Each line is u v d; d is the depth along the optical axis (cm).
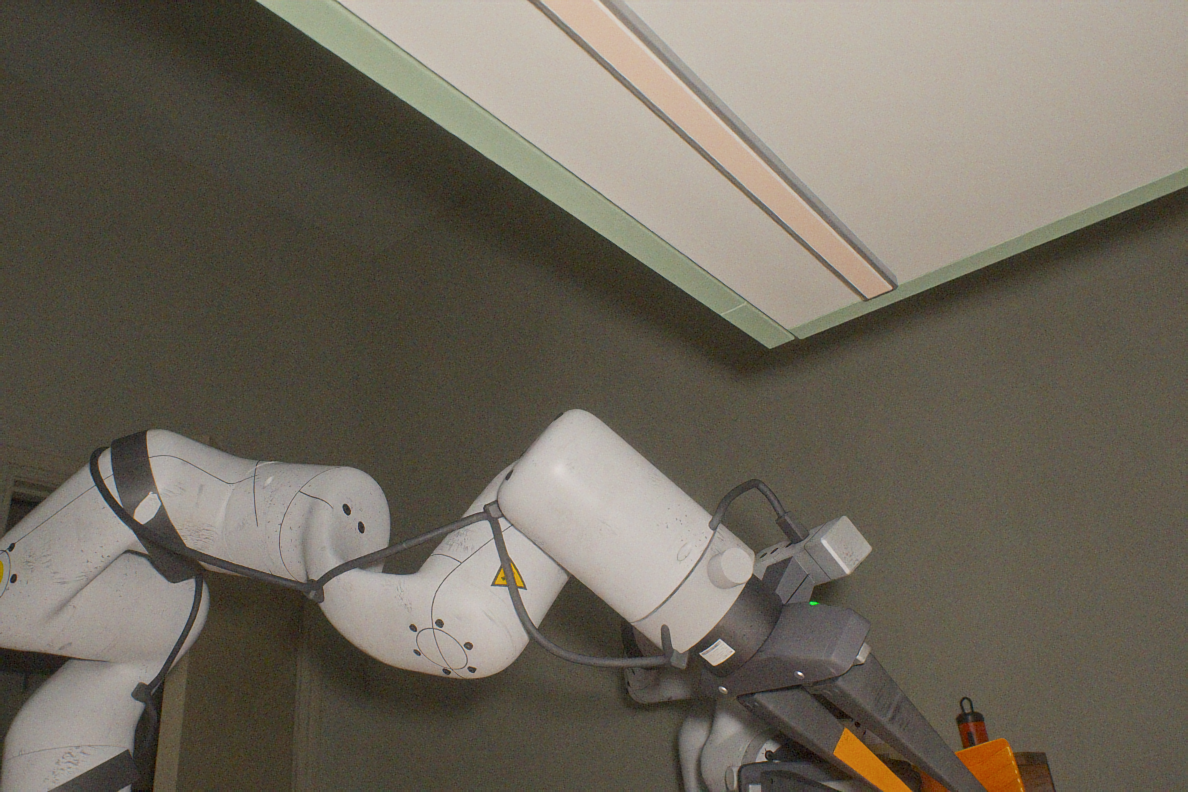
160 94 250.8
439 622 49.1
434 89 34.6
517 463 49.9
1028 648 160.9
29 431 213.9
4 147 231.7
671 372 228.1
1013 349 177.3
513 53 33.2
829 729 54.8
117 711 68.2
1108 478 160.7
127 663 69.8
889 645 175.9
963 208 44.4
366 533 61.9
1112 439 162.0
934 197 43.4
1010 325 179.0
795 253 46.7
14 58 235.7
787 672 48.3
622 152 38.6
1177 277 163.0
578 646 221.8
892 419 188.6
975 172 41.9
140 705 70.4
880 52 34.7
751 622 49.2
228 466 65.4
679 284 48.6
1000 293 182.0
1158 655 148.8
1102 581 156.7
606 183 40.4
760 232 44.7
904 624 175.3
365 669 266.2
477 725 234.6
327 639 259.4
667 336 232.2
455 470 267.6
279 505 61.3
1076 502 162.7
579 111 36.2
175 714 170.8
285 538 60.5
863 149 39.7
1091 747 150.9
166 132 263.8
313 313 295.3
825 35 33.7
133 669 70.1
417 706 249.8
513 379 263.3
